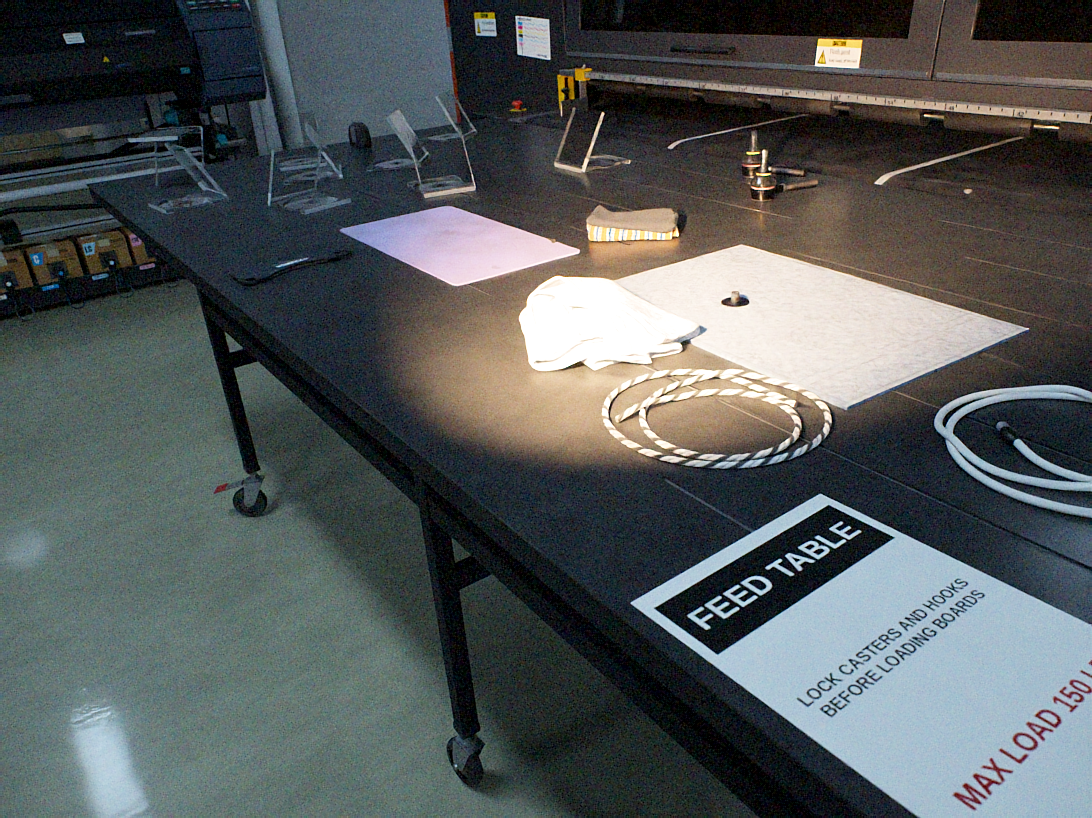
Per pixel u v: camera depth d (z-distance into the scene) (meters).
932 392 0.966
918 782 0.519
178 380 3.439
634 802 1.592
